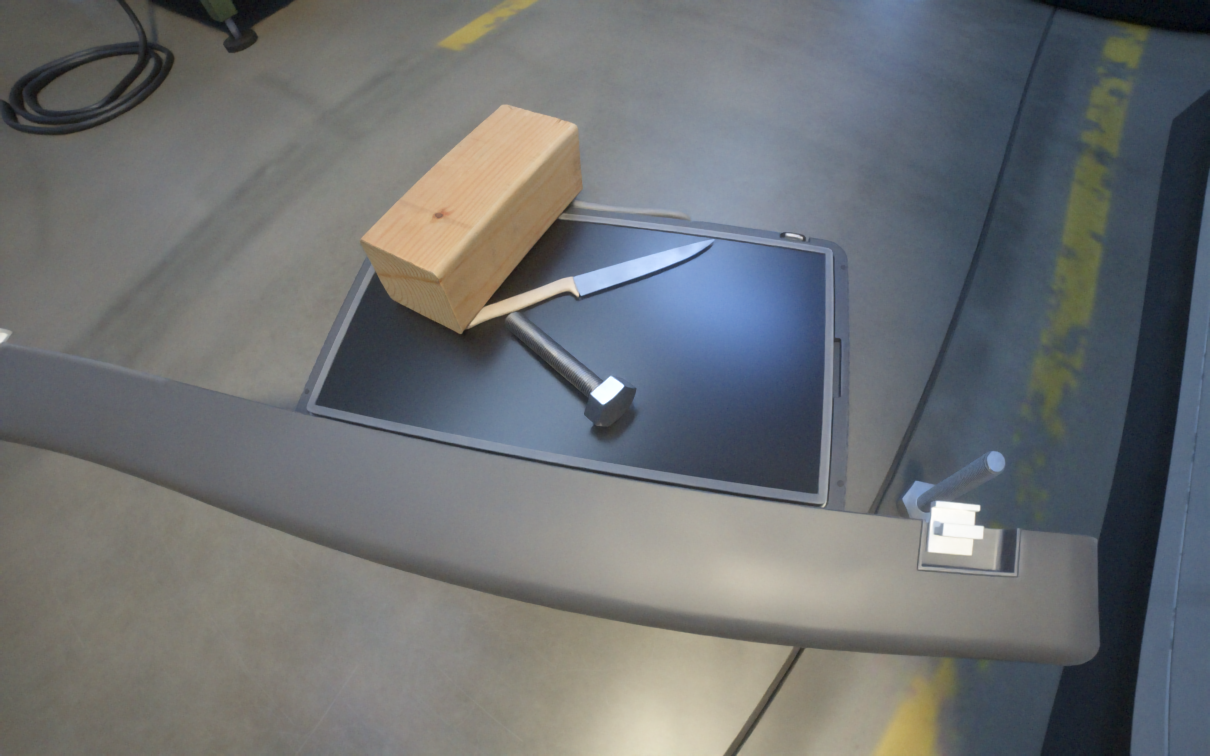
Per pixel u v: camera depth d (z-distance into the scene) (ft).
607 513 0.470
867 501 1.504
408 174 2.203
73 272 2.097
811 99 2.344
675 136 2.231
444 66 2.592
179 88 2.801
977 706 1.207
